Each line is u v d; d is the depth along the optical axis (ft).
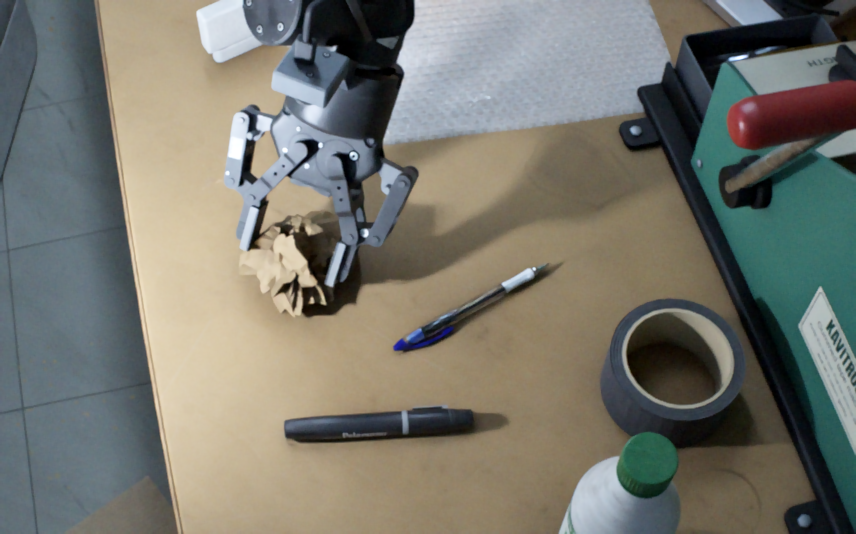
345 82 2.581
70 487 5.894
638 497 2.176
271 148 3.343
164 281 3.119
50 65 7.412
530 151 3.314
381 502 2.779
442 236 3.171
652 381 2.925
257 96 3.446
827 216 2.516
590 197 3.226
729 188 2.784
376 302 3.069
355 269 3.123
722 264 3.058
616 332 2.824
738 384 2.739
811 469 2.744
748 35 3.264
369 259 3.138
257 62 3.516
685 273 3.089
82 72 7.370
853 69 2.733
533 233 3.169
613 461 2.320
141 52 3.553
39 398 6.165
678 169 3.225
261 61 3.518
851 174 2.390
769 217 2.808
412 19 2.602
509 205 3.219
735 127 2.059
